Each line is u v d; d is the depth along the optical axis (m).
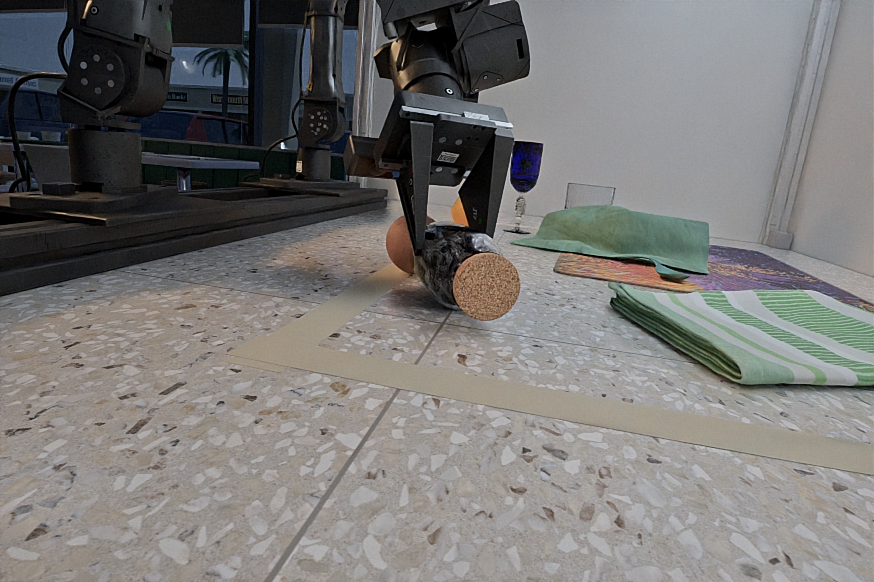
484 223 0.414
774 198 1.103
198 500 0.153
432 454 0.191
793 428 0.237
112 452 0.171
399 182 0.427
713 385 0.282
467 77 0.440
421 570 0.135
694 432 0.225
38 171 2.018
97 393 0.209
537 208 1.255
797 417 0.250
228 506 0.152
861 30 0.900
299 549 0.138
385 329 0.324
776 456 0.210
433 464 0.184
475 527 0.154
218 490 0.158
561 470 0.188
